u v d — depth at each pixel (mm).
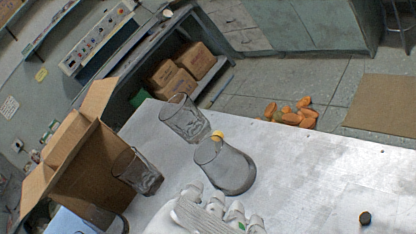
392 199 209
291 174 409
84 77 2285
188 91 2506
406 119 1083
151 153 736
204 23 2606
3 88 1982
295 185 389
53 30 2180
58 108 2328
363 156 339
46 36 2070
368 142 348
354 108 1386
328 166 372
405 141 1030
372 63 1504
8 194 1823
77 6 2275
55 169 778
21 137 2129
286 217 360
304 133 449
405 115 1101
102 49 2346
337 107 1495
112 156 602
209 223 111
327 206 328
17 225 1623
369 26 1460
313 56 1971
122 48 2270
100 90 692
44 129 2263
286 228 346
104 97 624
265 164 460
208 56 2600
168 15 2446
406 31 1428
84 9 2346
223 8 2158
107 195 597
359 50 1615
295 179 397
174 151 671
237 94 2294
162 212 115
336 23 1499
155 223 104
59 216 837
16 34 1991
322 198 342
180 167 609
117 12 2209
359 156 344
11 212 1943
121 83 2091
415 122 1031
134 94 2436
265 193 416
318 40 1736
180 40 2937
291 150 443
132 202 630
